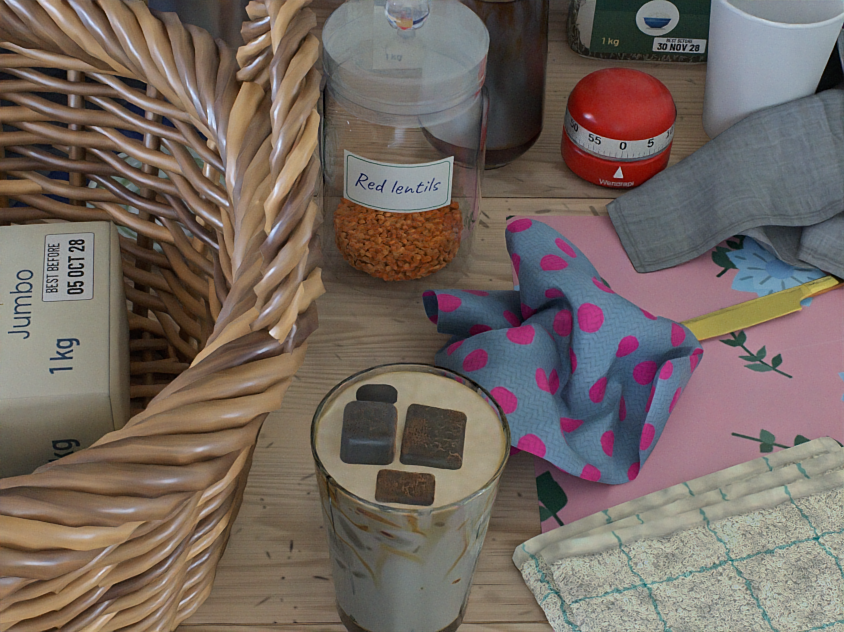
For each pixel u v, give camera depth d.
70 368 0.744
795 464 0.835
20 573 0.567
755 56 0.979
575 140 0.994
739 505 0.809
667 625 0.755
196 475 0.599
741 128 0.993
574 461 0.808
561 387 0.849
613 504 0.827
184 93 0.775
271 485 0.828
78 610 0.642
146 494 0.589
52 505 0.570
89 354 0.751
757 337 0.918
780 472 0.831
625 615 0.758
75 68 0.821
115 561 0.636
